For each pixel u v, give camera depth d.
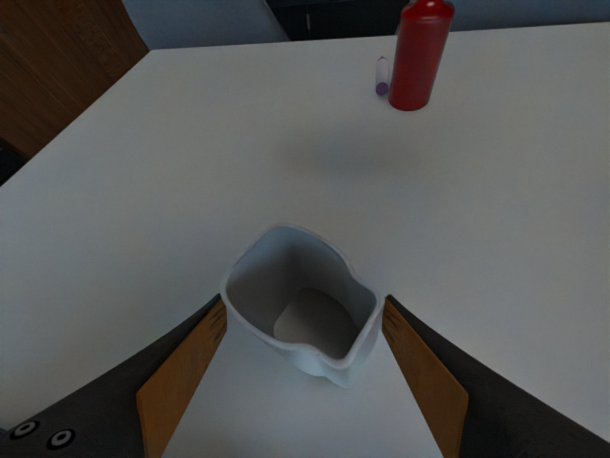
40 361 0.215
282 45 0.485
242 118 0.371
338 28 0.964
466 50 0.387
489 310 0.189
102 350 0.213
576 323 0.177
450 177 0.261
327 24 0.960
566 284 0.192
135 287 0.241
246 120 0.366
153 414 0.060
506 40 0.386
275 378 0.184
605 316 0.177
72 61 1.527
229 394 0.183
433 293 0.201
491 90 0.327
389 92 0.331
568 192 0.233
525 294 0.192
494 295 0.194
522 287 0.195
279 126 0.348
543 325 0.179
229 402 0.180
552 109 0.293
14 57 1.287
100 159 0.364
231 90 0.419
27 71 1.343
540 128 0.280
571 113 0.286
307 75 0.412
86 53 1.594
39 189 0.345
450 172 0.264
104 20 1.676
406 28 0.259
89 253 0.272
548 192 0.236
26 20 1.315
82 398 0.052
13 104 1.301
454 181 0.257
